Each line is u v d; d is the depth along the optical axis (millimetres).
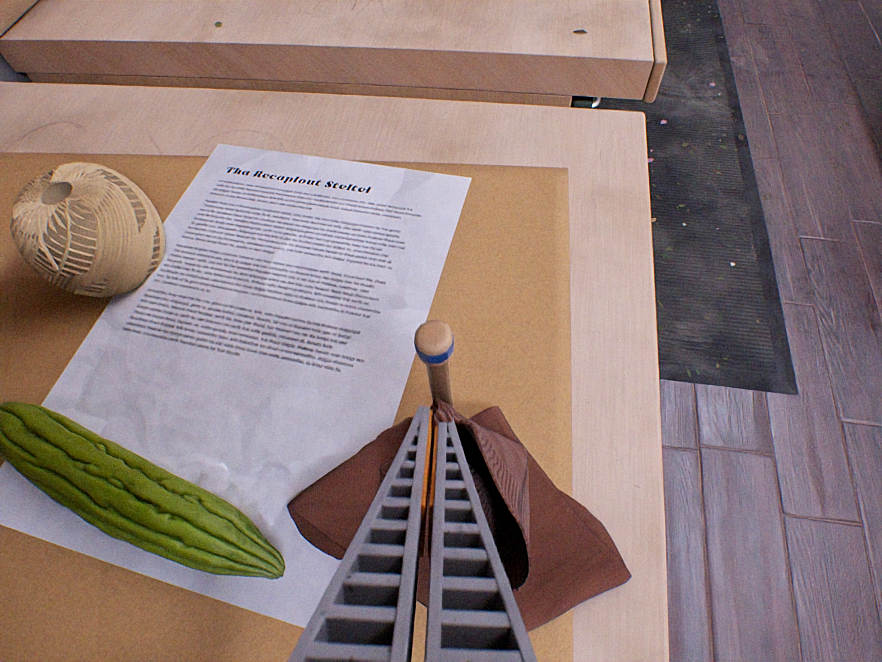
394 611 97
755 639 963
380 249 345
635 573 238
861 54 1867
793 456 1135
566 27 470
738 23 2003
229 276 341
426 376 296
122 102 450
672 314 1335
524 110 412
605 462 266
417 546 116
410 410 286
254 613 238
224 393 297
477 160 385
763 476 1117
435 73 484
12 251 365
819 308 1324
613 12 480
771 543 1047
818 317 1312
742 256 1417
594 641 225
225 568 230
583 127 398
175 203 380
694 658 954
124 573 250
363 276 334
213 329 320
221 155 403
